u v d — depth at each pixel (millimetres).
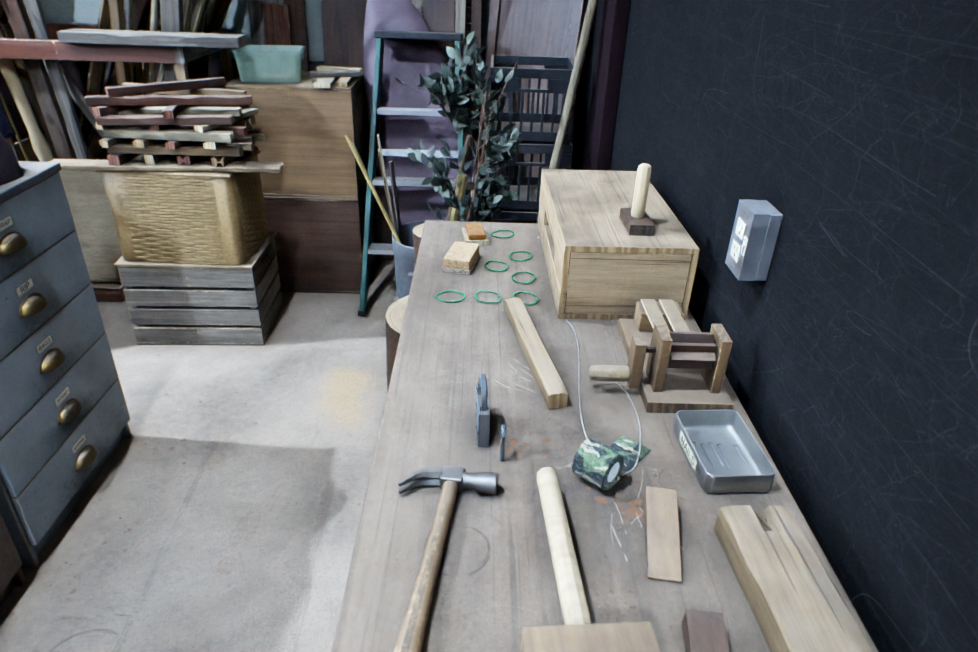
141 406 2445
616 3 2165
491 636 734
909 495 724
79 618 1686
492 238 1721
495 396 1122
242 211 2603
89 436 2017
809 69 970
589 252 1292
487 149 2296
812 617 716
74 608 1711
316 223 3090
